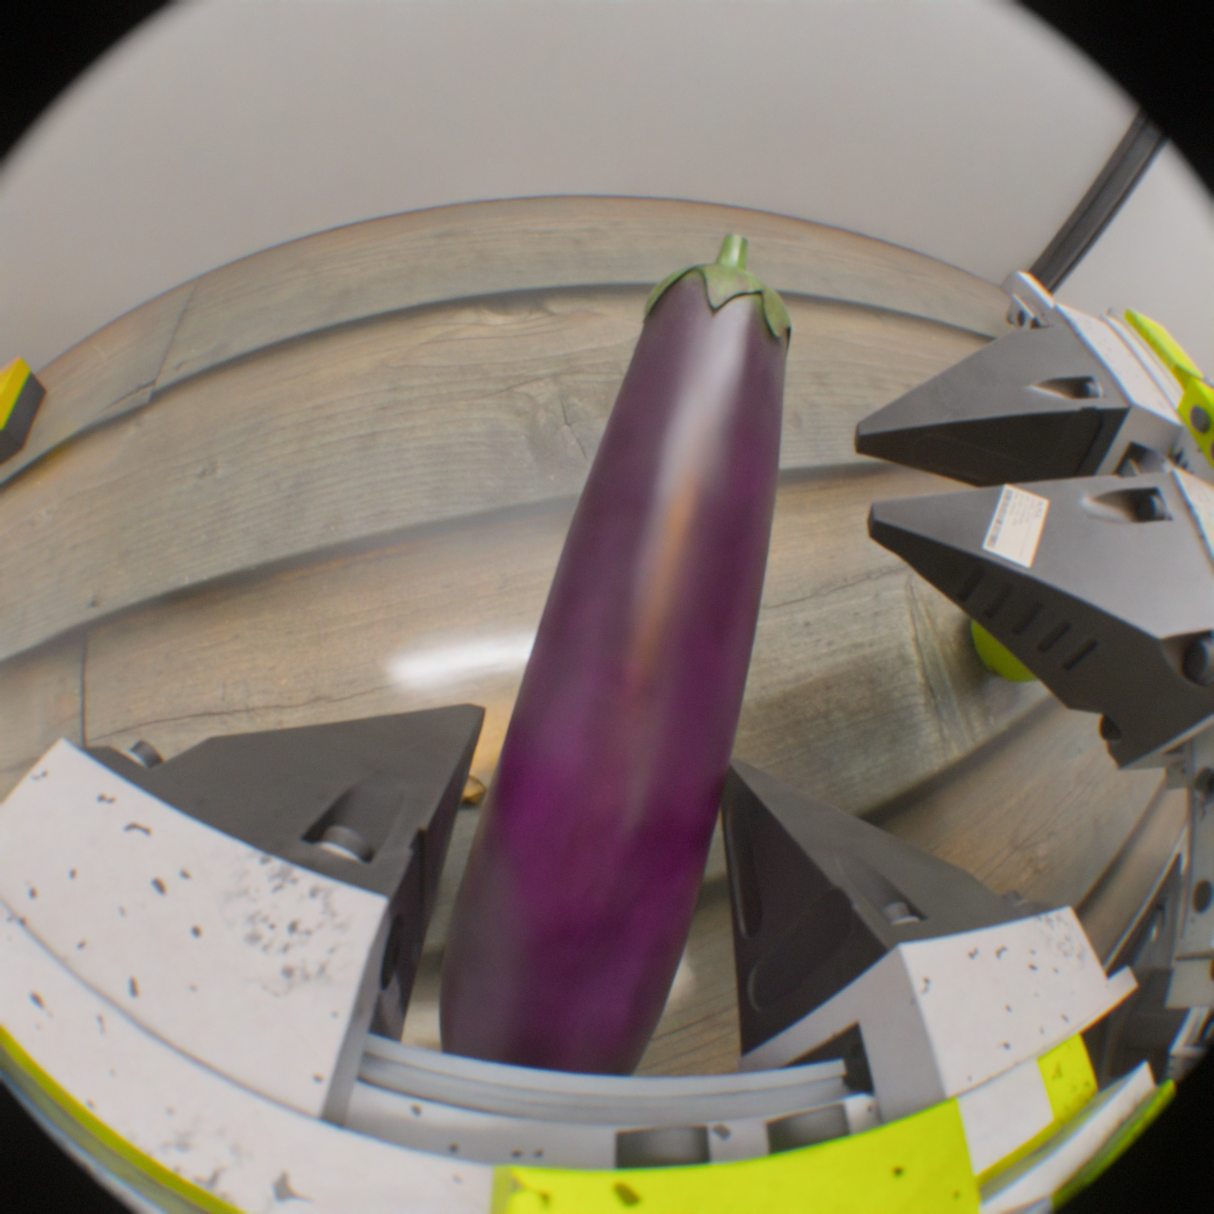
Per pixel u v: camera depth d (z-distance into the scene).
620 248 0.295
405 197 0.279
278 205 0.237
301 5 0.078
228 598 0.186
